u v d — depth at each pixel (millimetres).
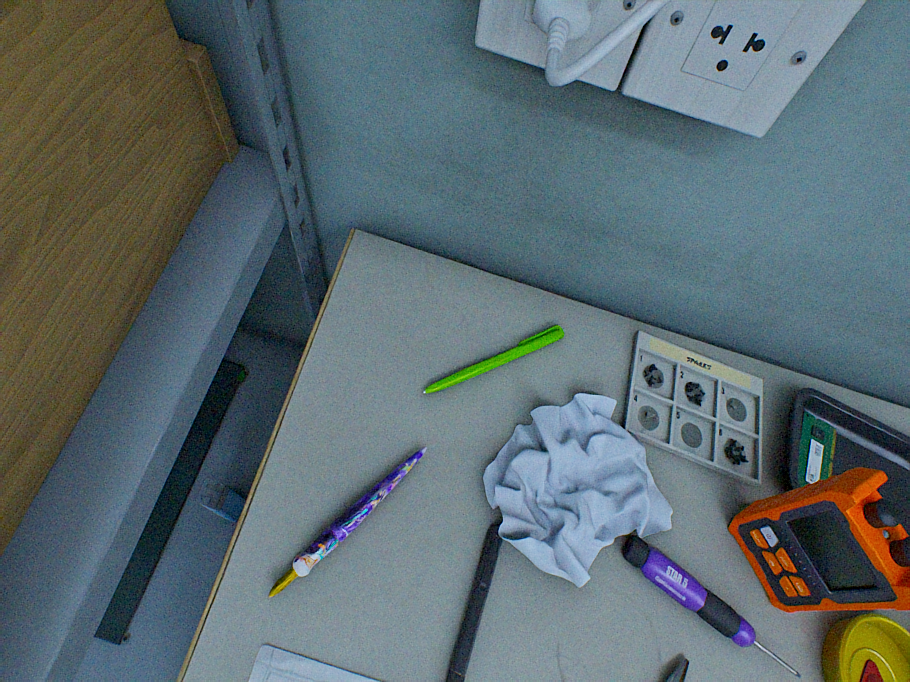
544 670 331
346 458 370
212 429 648
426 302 432
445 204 417
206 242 359
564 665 334
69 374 283
